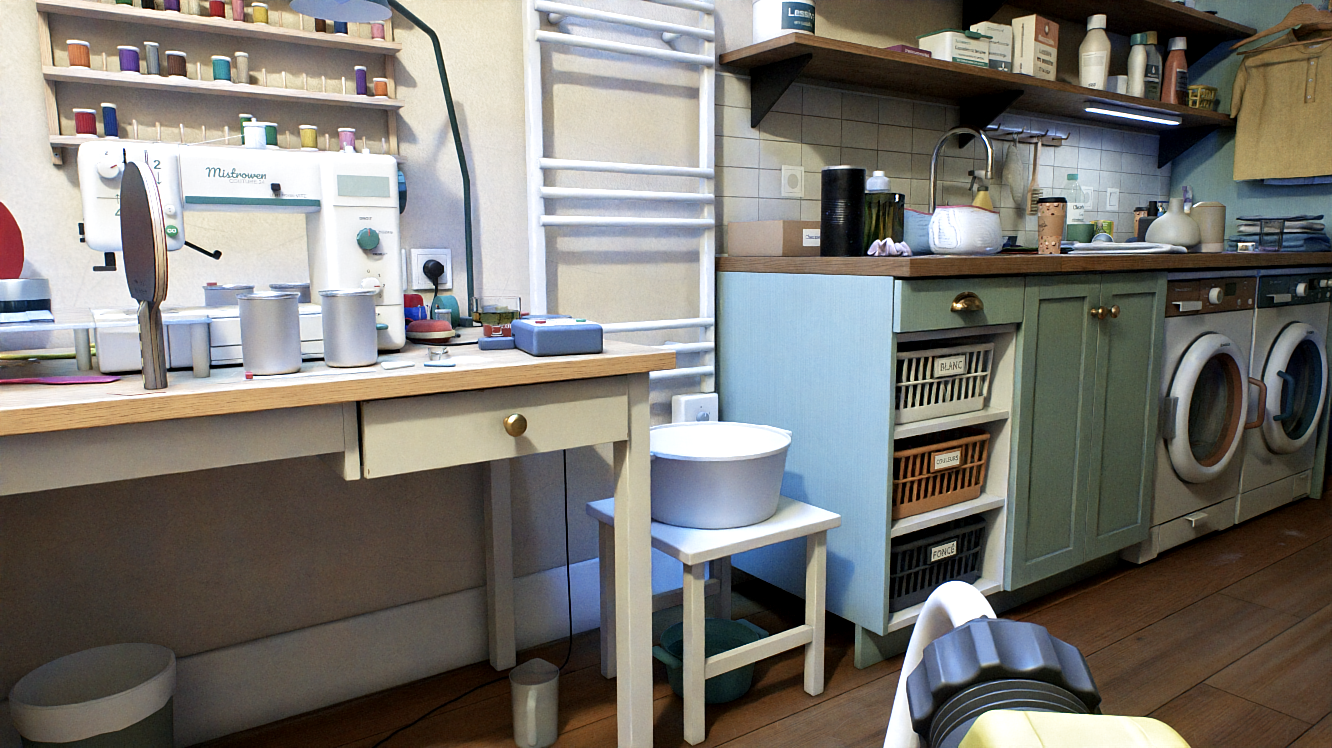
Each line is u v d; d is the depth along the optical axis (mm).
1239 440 2648
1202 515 2620
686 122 2117
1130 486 2351
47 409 898
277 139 1554
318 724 1683
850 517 1879
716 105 2154
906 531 1845
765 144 2258
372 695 1792
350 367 1171
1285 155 3008
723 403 2218
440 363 1173
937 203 2678
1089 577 2418
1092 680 425
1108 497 2289
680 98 2100
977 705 412
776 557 2095
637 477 1373
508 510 1861
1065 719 340
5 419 878
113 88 1447
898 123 2538
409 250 1762
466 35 1781
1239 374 2617
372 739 1631
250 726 1670
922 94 2580
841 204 1909
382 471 1127
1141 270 2281
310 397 1046
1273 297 2780
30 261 1409
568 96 1928
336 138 1658
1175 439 2446
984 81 2384
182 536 1581
